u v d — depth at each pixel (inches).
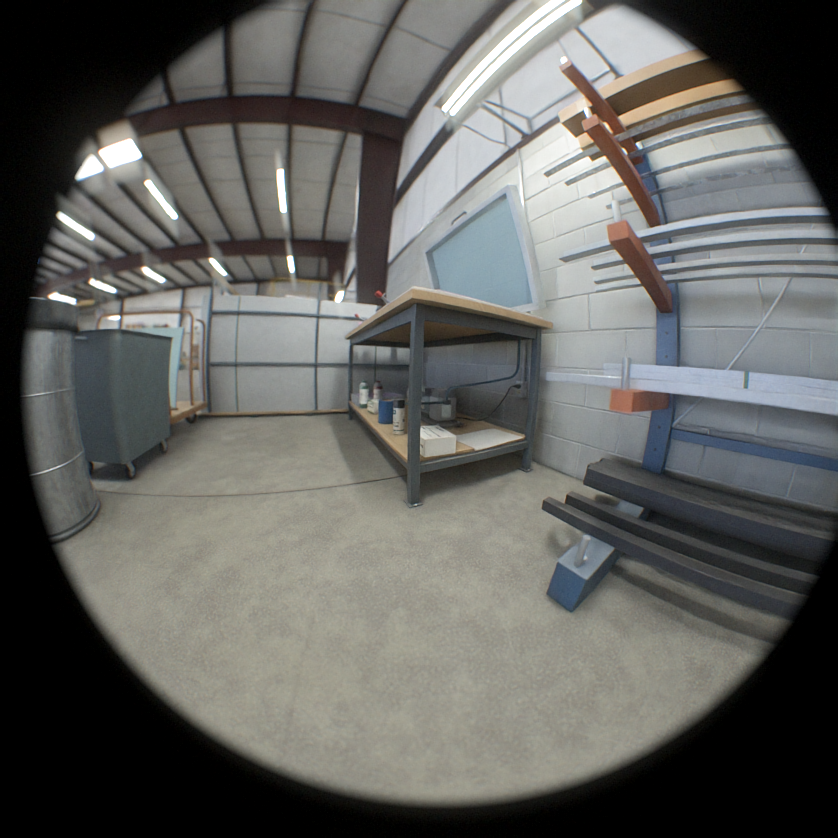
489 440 48.45
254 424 71.45
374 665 11.10
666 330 27.79
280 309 83.85
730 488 19.91
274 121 97.41
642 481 26.66
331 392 98.54
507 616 16.46
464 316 38.53
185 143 84.44
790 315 12.02
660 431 28.81
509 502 37.97
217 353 72.03
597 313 41.75
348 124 127.23
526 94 50.36
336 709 6.71
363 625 14.86
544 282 52.58
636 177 18.72
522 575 21.74
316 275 576.55
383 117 139.98
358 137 168.02
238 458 44.03
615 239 15.75
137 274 250.18
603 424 41.18
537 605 17.36
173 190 134.20
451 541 28.13
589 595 17.34
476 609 17.53
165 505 21.23
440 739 5.45
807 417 10.13
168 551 14.32
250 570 17.53
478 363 75.47
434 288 79.28
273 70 63.32
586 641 12.17
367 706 7.49
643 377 27.83
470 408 79.31
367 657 11.73
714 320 23.14
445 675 10.74
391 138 145.28
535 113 50.19
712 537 19.13
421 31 59.70
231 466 39.67
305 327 90.15
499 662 11.72
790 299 11.58
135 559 10.25
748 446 17.39
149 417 29.24
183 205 167.85
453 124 92.18
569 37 25.99
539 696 8.16
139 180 85.01
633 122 18.96
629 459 36.12
